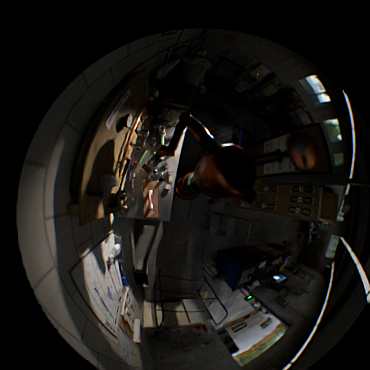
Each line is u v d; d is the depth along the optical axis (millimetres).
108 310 392
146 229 1881
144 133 868
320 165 610
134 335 592
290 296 2680
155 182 1019
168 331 1420
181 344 1210
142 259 1916
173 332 1477
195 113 1796
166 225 2016
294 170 957
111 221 798
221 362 691
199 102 1750
